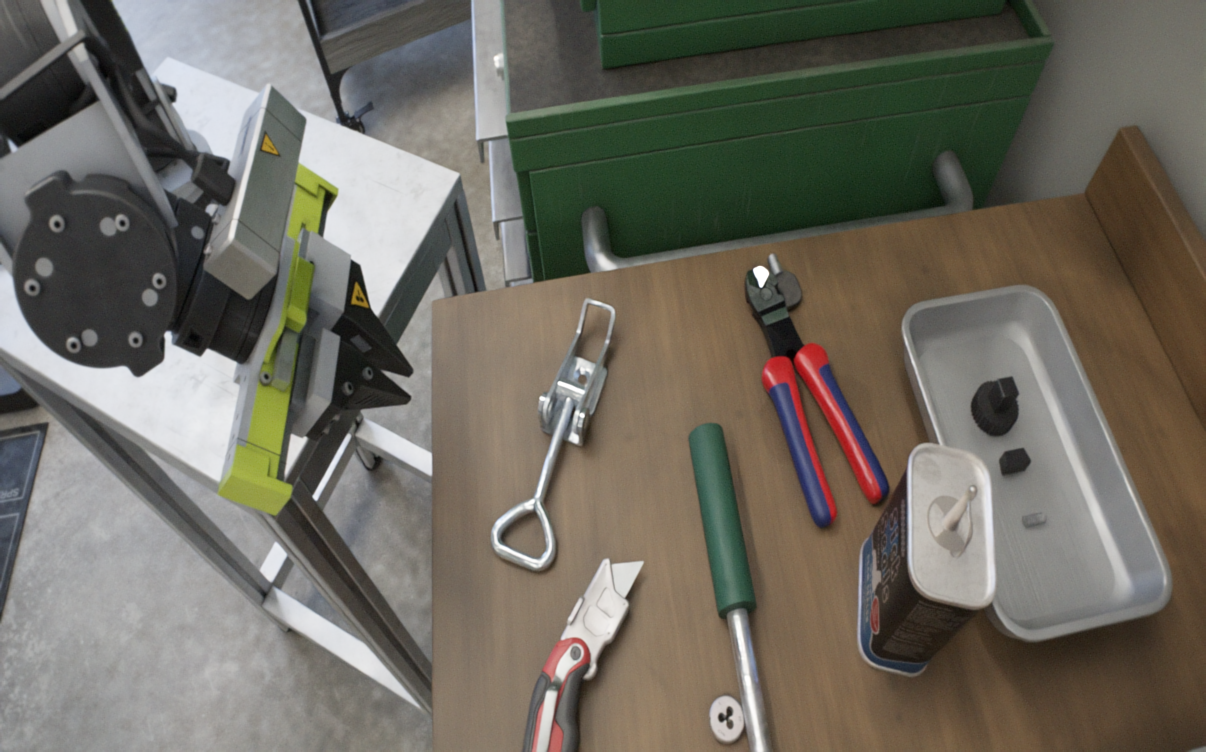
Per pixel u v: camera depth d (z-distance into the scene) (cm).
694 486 51.5
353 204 77.6
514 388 55.5
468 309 58.8
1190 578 47.4
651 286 59.2
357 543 150.3
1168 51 54.5
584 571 49.1
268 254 33.4
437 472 52.6
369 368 43.9
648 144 62.1
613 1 57.8
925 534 38.3
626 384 55.3
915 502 39.1
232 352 39.6
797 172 67.1
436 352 57.1
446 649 47.1
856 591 47.9
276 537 68.8
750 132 62.9
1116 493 47.0
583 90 61.3
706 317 57.8
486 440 53.6
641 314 58.1
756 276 58.0
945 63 60.6
